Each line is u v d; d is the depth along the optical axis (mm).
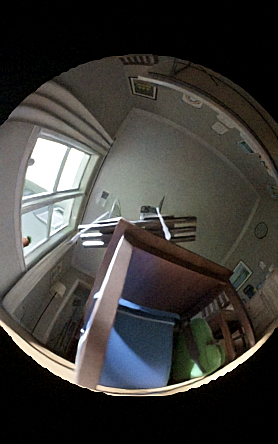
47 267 1429
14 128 189
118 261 420
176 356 301
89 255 2859
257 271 1509
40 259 1334
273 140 270
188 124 1538
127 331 308
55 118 464
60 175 1237
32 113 225
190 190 2218
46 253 1482
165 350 264
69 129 721
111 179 2239
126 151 2041
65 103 443
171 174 2145
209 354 195
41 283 1466
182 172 2114
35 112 240
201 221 2410
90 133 1084
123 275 370
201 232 2491
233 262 2353
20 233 765
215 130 1249
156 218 688
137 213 2438
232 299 529
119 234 669
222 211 2299
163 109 1393
